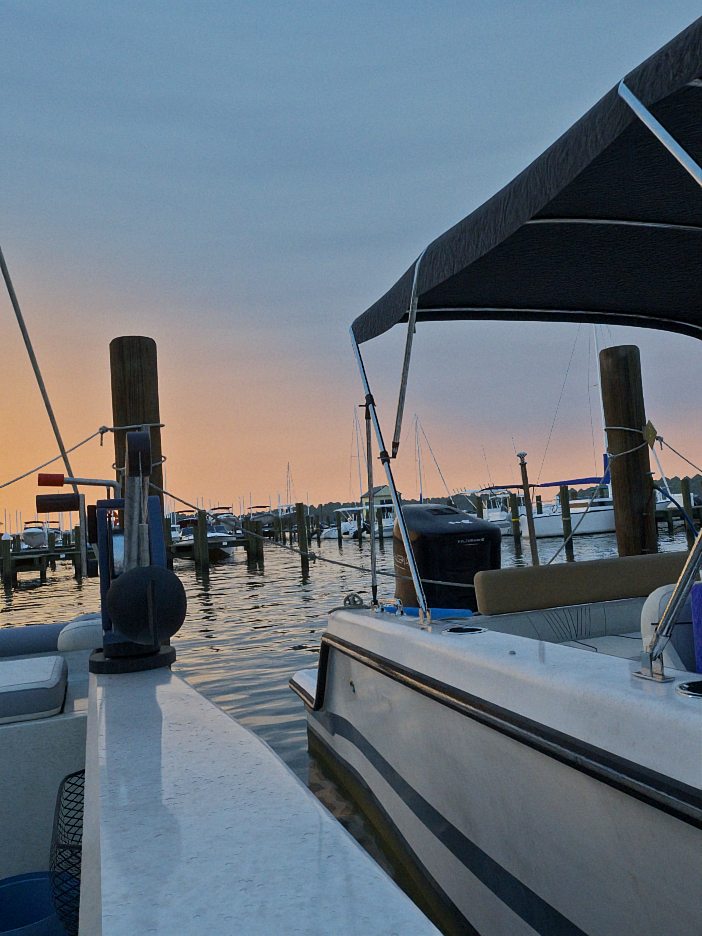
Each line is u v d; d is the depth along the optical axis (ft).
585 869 4.388
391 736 7.797
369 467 9.041
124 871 1.407
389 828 8.826
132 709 2.843
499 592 10.427
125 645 3.791
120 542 3.816
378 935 1.115
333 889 1.271
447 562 13.318
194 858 1.441
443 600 13.355
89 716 2.921
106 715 2.773
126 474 2.823
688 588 3.786
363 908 1.199
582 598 10.855
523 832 5.047
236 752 2.150
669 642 5.115
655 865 3.739
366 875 1.314
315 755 12.807
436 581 12.559
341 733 10.865
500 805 5.308
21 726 5.397
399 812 8.206
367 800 9.953
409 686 6.275
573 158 5.153
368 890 1.258
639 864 3.867
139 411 13.467
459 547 13.337
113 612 2.552
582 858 4.394
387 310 8.761
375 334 9.100
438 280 7.365
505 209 6.136
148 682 3.397
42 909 5.142
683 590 3.794
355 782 10.545
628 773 3.564
